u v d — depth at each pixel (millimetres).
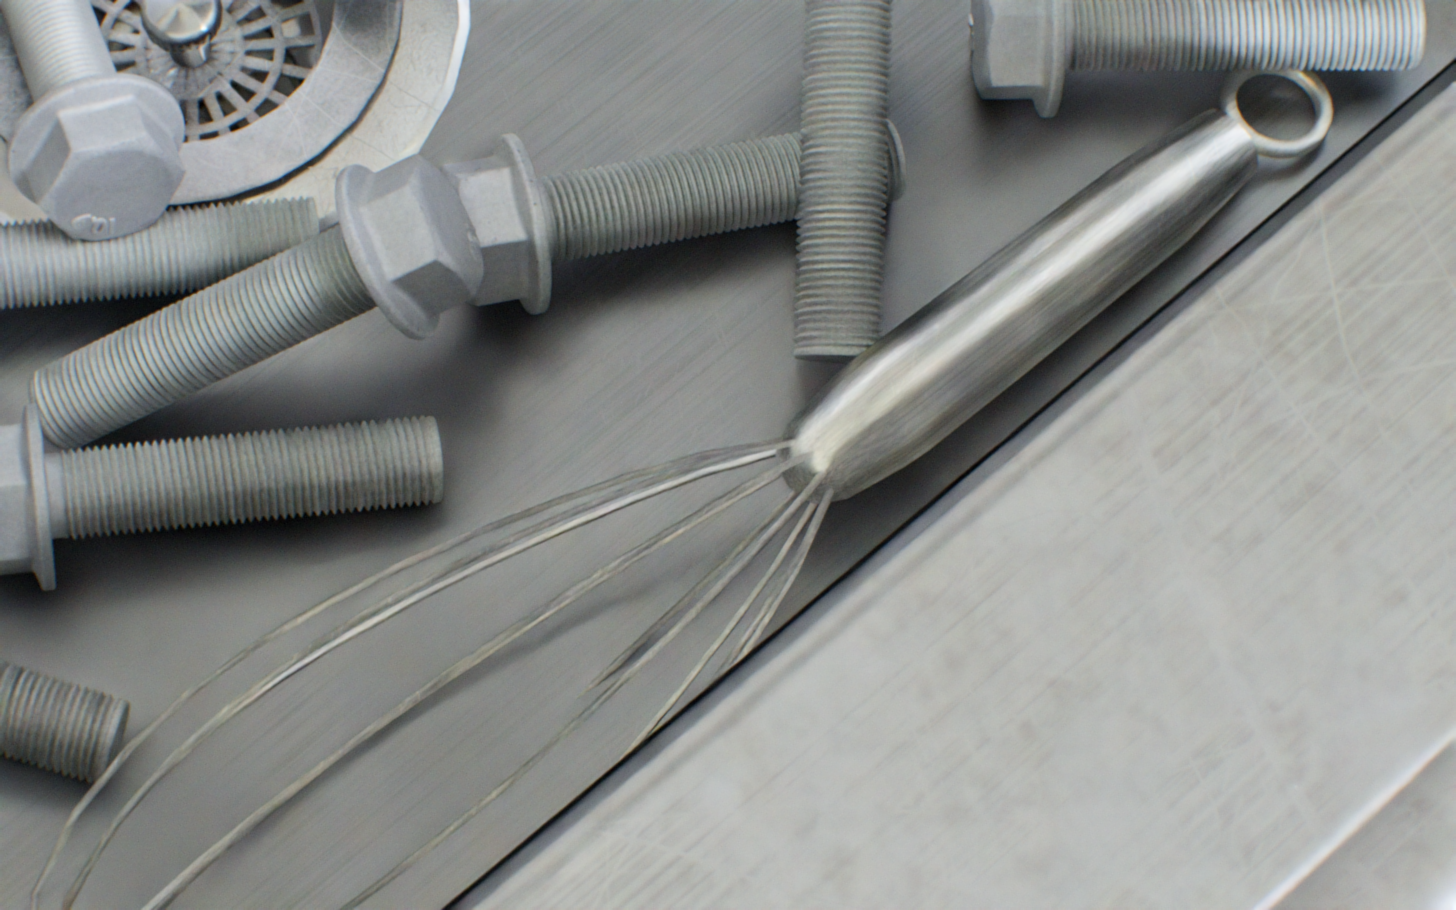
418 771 645
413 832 641
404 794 643
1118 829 359
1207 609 367
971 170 692
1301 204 387
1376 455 374
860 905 355
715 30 702
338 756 579
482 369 675
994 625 366
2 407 670
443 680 589
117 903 635
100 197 651
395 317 634
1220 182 677
